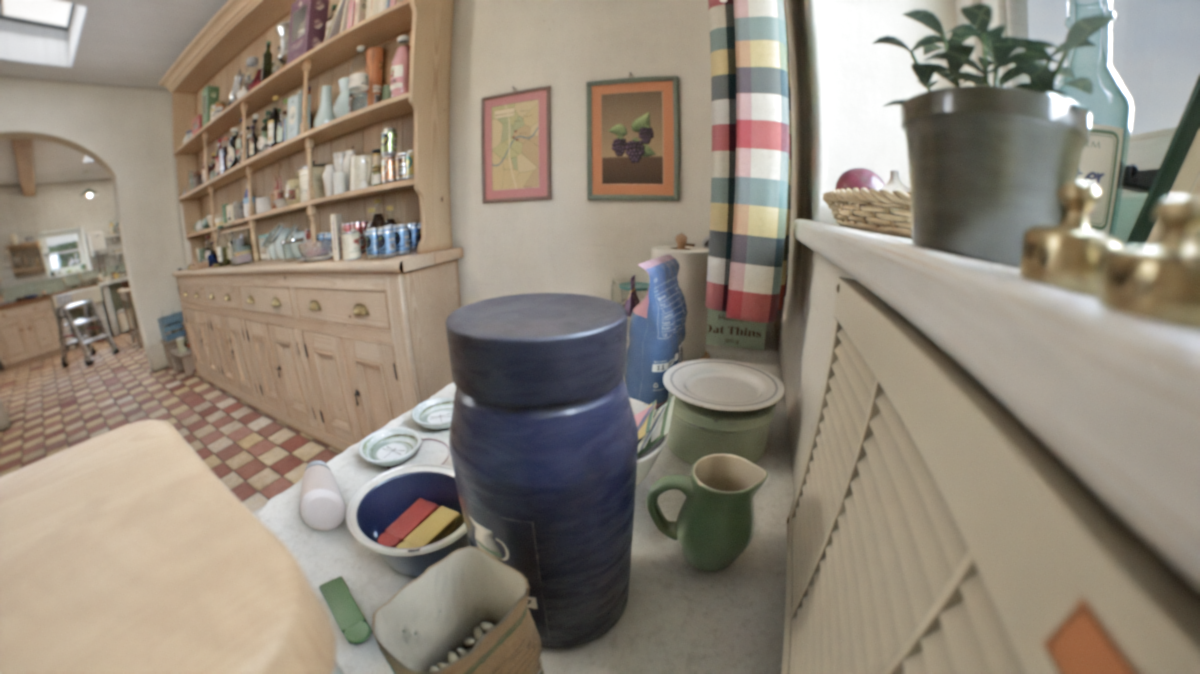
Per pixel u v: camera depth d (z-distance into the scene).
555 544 0.245
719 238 0.607
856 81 0.449
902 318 0.178
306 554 0.356
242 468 1.596
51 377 2.381
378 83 1.454
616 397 0.255
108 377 2.492
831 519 0.226
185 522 0.080
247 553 0.077
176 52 1.803
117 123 1.948
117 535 0.066
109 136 1.916
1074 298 0.050
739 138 0.516
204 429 1.882
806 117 0.581
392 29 1.317
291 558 0.082
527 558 0.248
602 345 0.230
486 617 0.246
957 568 0.078
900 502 0.138
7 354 2.458
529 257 1.534
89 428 1.646
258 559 0.077
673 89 1.166
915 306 0.126
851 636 0.141
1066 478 0.052
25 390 2.032
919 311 0.122
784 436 0.609
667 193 1.290
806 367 0.541
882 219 0.288
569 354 0.219
